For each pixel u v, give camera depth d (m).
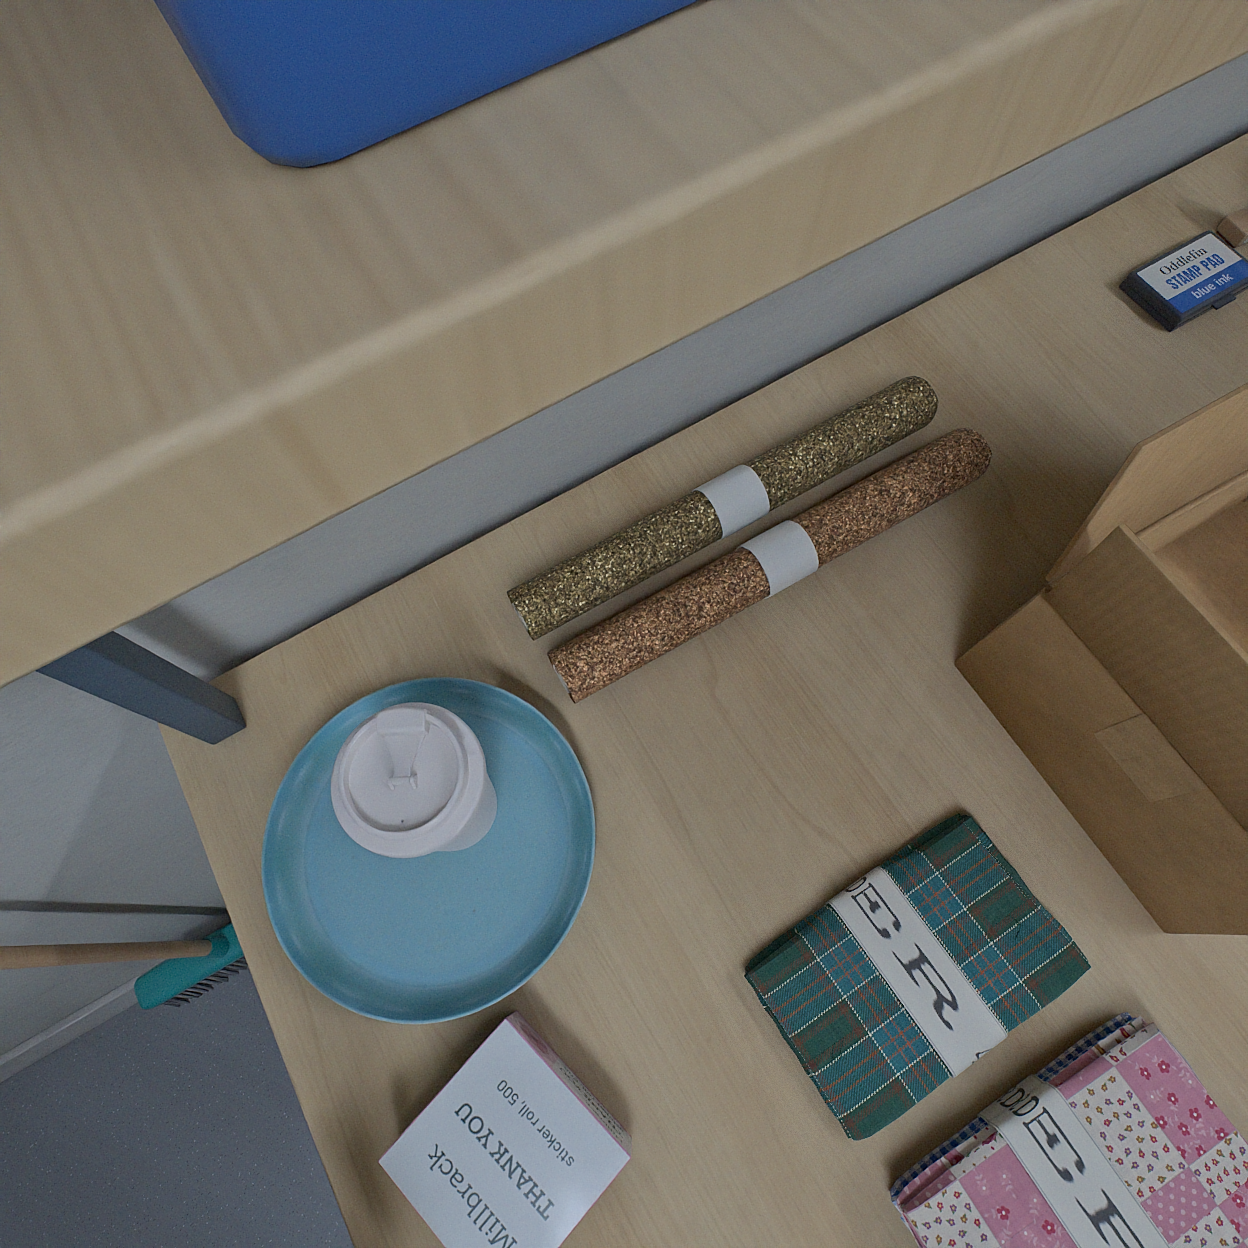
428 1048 0.512
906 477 0.590
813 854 0.542
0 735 0.568
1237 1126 0.474
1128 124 0.675
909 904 0.509
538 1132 0.452
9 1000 1.049
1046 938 0.499
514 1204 0.441
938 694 0.578
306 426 0.062
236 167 0.066
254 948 0.540
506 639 0.612
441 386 0.066
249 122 0.060
